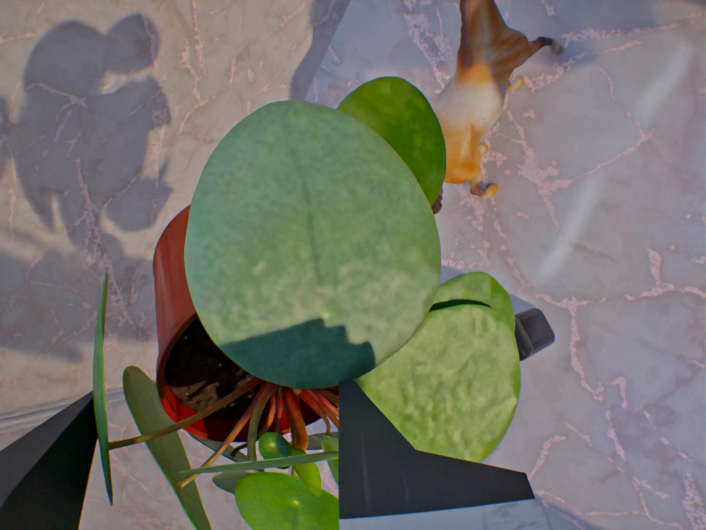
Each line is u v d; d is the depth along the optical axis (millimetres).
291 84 628
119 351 714
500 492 97
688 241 409
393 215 145
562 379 486
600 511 467
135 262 636
